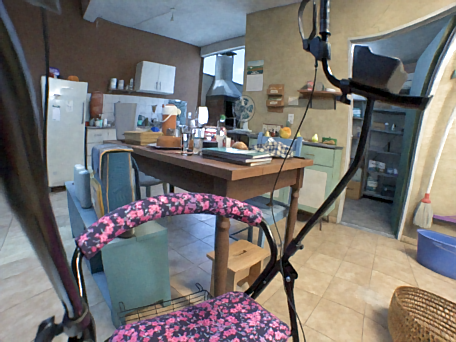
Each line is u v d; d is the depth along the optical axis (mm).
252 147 1420
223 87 5152
